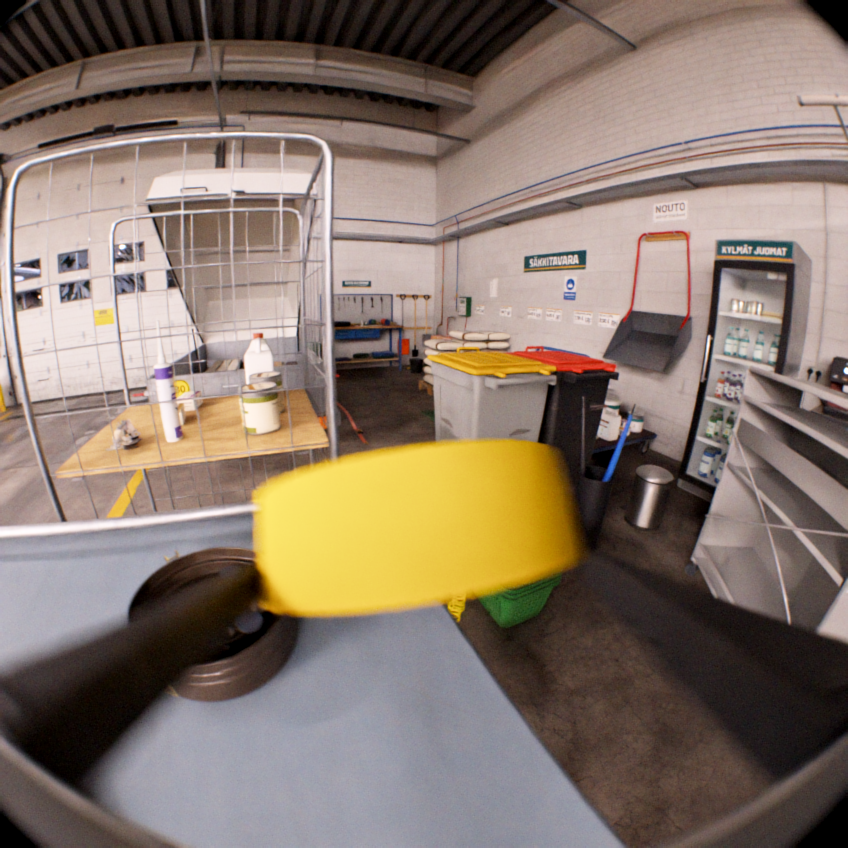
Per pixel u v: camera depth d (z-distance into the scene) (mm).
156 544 565
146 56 3031
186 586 440
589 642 1300
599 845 167
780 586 1168
